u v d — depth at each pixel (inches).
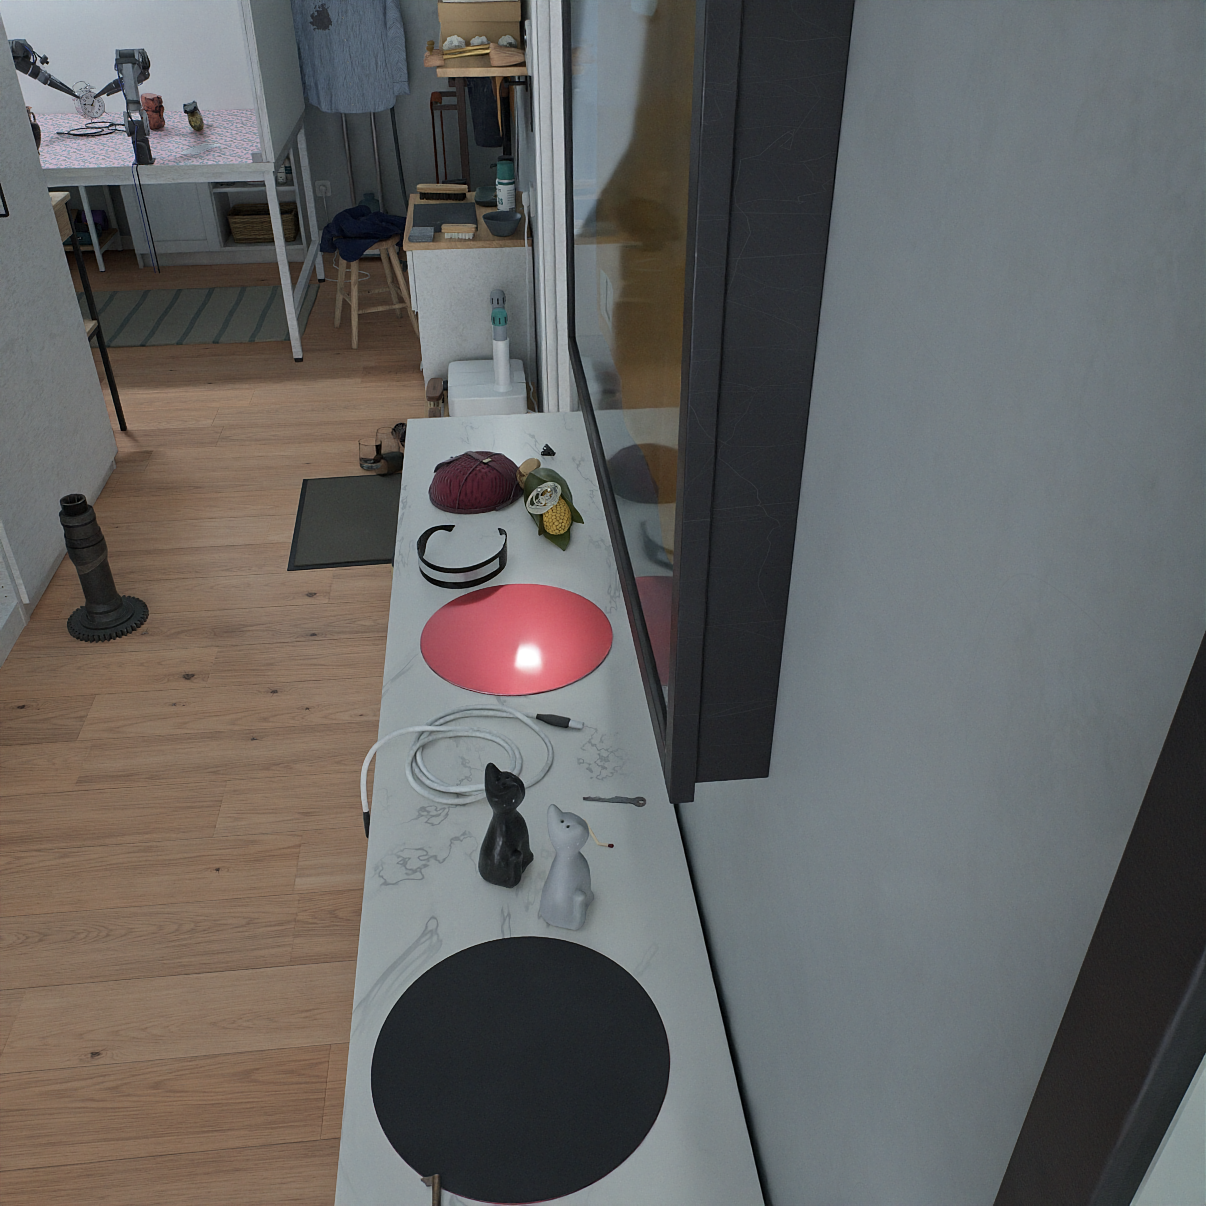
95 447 148.43
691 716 24.85
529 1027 33.16
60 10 198.04
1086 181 11.15
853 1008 20.81
